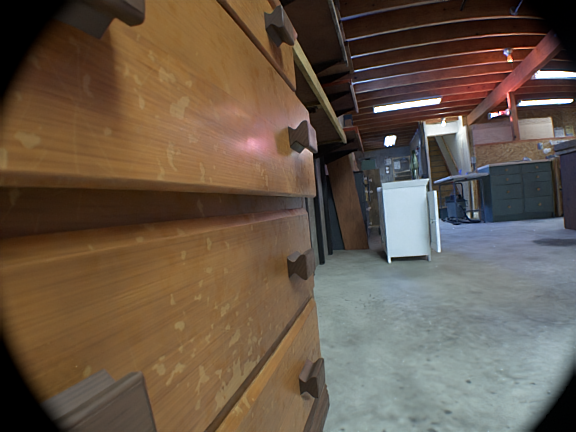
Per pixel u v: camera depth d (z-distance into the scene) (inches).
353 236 109.12
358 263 84.43
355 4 98.08
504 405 20.62
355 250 107.97
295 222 19.35
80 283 5.04
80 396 4.45
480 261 70.44
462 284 54.38
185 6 7.43
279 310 15.12
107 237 5.89
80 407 3.74
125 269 6.13
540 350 27.23
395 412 22.63
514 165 146.00
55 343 4.37
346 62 68.58
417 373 27.86
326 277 71.54
